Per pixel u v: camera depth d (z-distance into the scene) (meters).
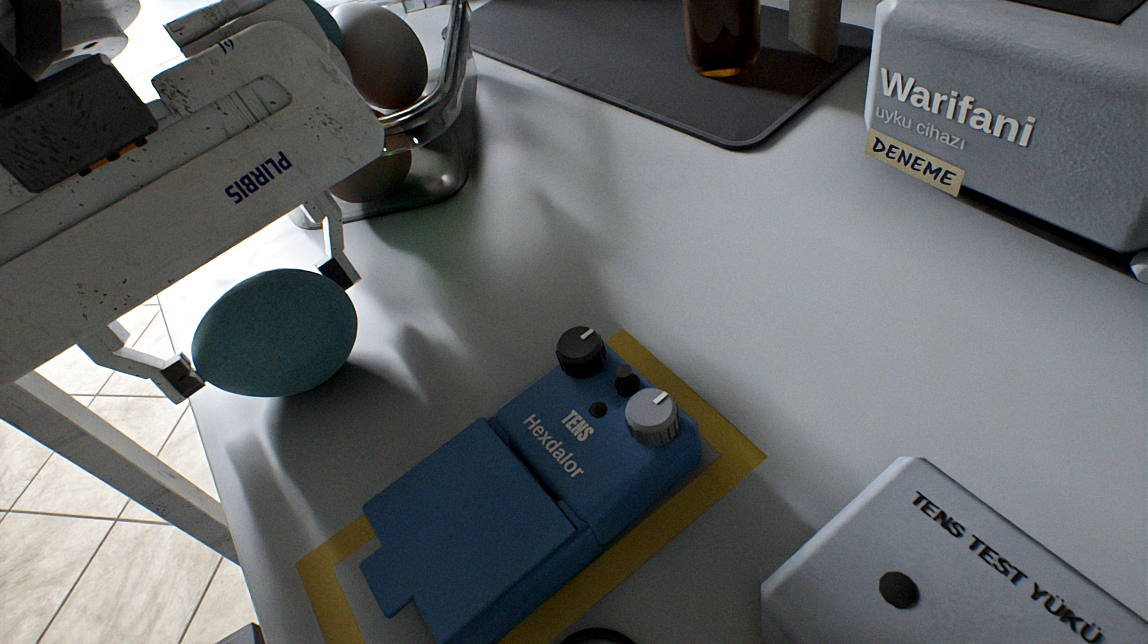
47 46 0.234
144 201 0.272
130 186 0.271
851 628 0.169
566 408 0.251
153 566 1.324
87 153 0.203
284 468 0.291
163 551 1.343
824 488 0.236
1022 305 0.269
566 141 0.417
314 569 0.255
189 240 0.281
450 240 0.375
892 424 0.247
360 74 0.444
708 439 0.258
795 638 0.174
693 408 0.269
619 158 0.393
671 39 0.470
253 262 0.401
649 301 0.313
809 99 0.388
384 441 0.290
